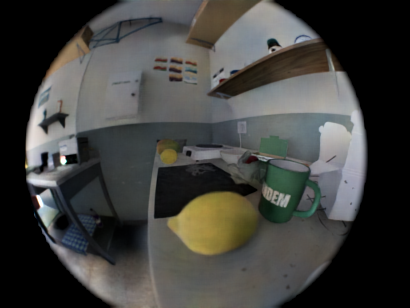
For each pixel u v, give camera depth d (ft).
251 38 1.046
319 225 0.169
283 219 0.315
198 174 1.087
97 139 2.113
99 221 1.826
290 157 1.153
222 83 1.634
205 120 3.354
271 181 0.385
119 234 2.295
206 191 0.741
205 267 0.208
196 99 3.088
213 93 2.145
